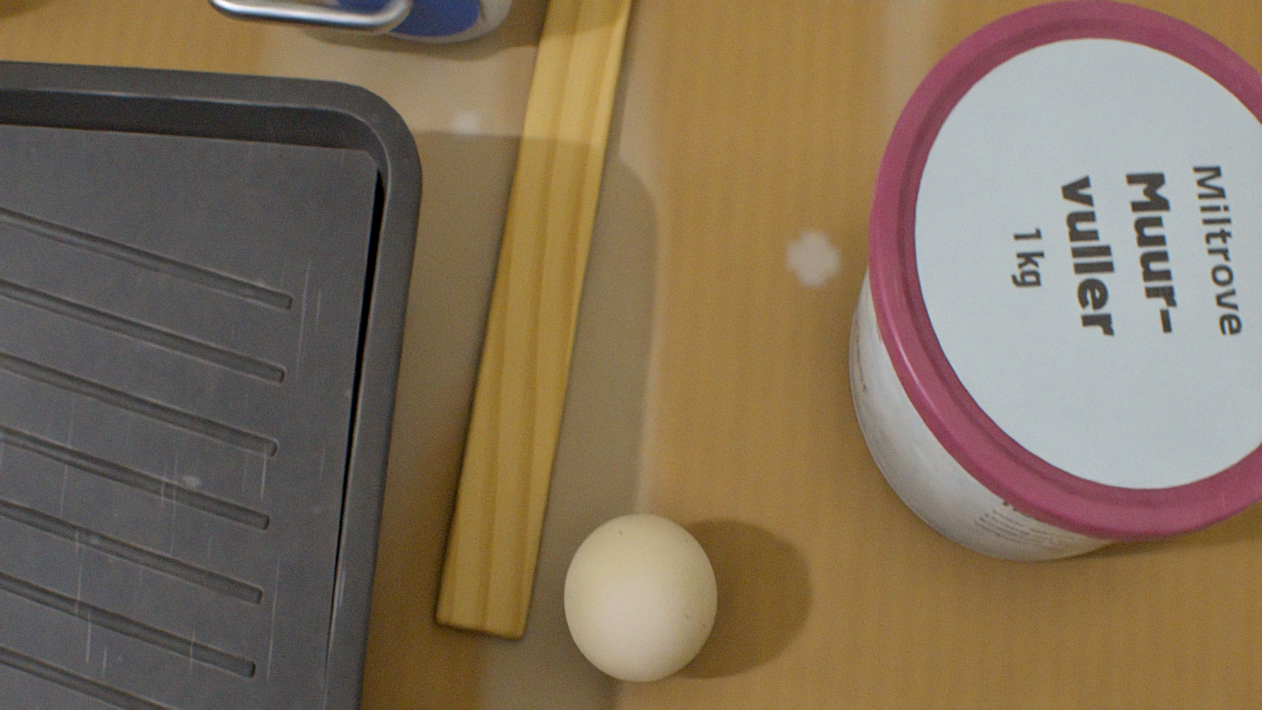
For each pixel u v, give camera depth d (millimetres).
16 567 358
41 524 357
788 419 409
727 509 404
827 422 409
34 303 362
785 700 394
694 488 405
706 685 394
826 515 404
